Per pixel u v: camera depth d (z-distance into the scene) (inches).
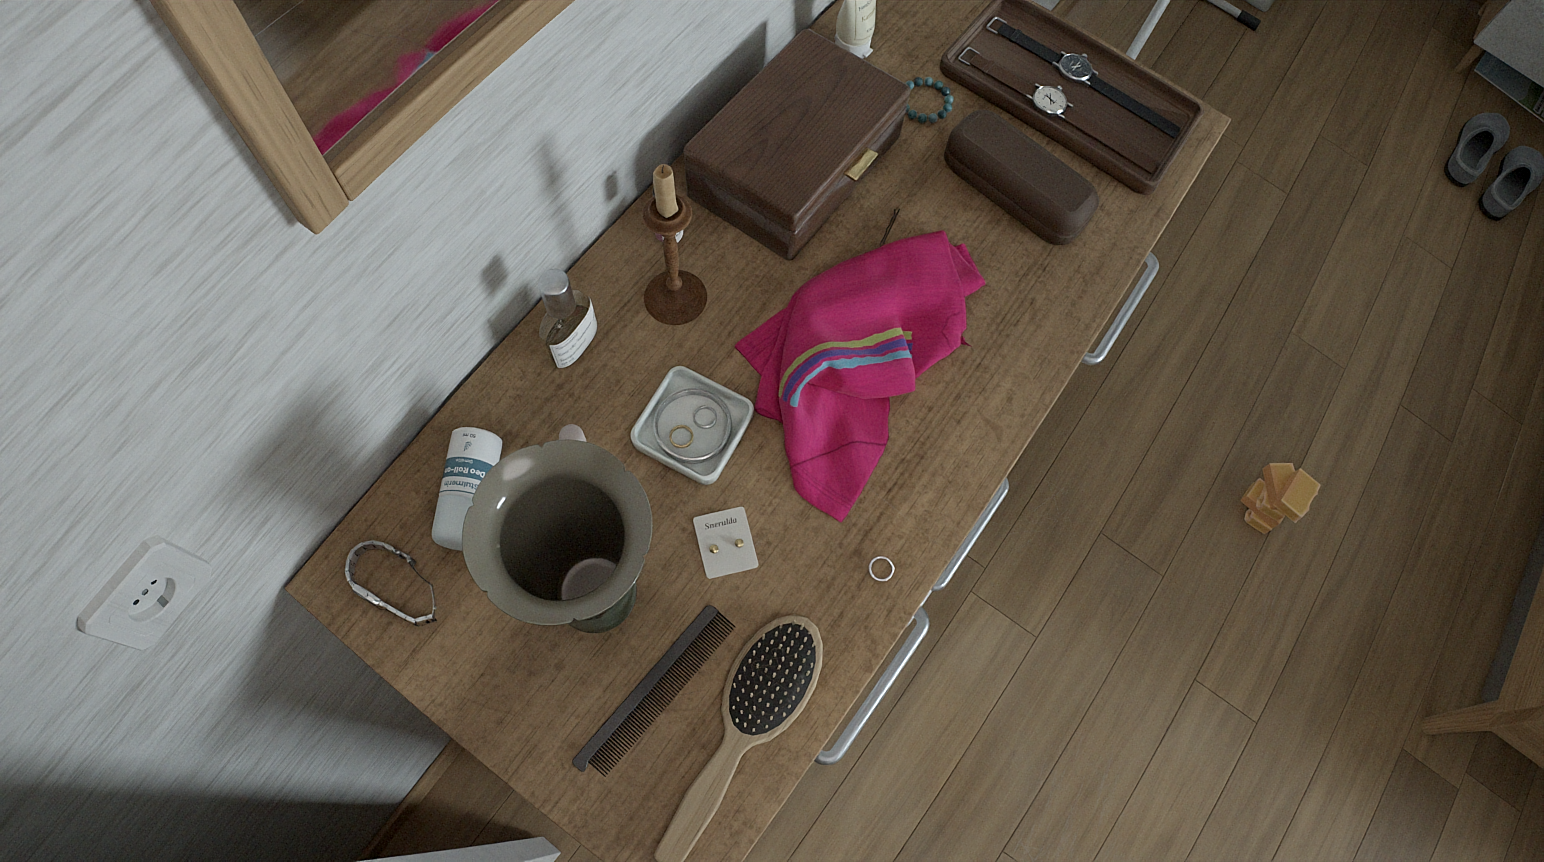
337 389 26.93
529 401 32.87
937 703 60.90
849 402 33.33
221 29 15.67
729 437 32.38
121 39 14.86
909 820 58.21
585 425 32.66
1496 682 62.95
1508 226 78.23
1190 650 62.89
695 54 33.30
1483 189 79.58
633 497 24.24
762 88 34.56
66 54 14.14
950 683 61.40
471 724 28.94
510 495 24.45
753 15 35.14
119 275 17.78
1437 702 62.26
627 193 35.48
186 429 22.15
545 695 29.40
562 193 31.47
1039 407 33.81
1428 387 71.45
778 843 57.35
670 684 29.68
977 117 35.87
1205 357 71.05
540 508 26.13
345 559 30.54
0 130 13.89
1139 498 66.64
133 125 16.10
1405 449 69.31
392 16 19.61
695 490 32.05
